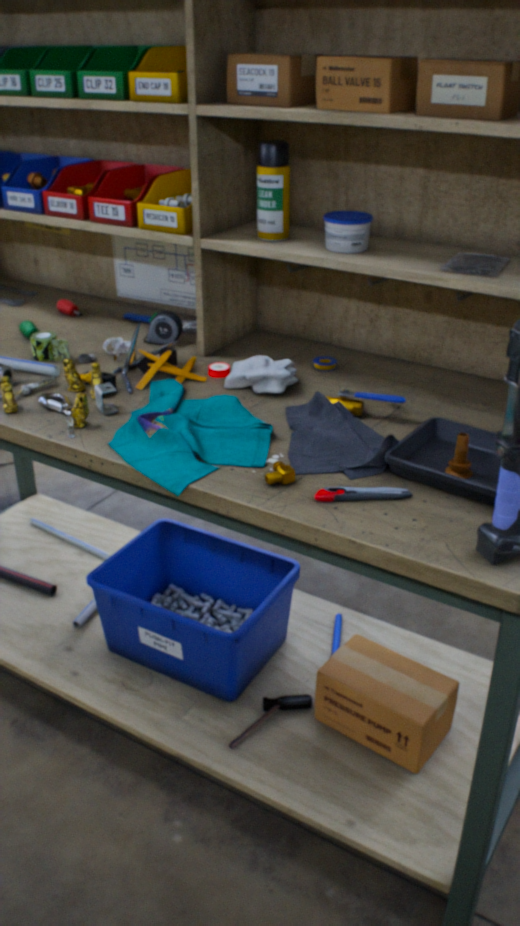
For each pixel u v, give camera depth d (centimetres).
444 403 161.2
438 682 172.7
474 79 133.6
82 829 180.2
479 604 118.3
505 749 125.5
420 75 137.7
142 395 165.0
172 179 184.4
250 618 179.0
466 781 167.0
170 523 213.1
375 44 156.4
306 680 193.3
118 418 155.7
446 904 164.0
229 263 182.0
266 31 167.0
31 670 196.2
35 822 181.7
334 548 122.6
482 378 172.1
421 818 159.3
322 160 172.2
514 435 105.8
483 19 144.4
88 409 151.5
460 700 187.1
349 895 166.2
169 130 189.2
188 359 181.9
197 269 174.2
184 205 187.2
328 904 164.4
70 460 147.5
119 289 217.5
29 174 197.1
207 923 160.9
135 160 197.8
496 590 110.3
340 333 187.1
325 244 166.3
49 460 158.3
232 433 147.9
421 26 150.6
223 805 186.0
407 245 165.7
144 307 214.2
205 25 154.5
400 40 153.6
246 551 203.4
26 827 180.5
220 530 286.0
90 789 189.9
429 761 171.7
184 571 216.7
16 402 162.4
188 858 174.0
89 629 209.5
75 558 236.9
